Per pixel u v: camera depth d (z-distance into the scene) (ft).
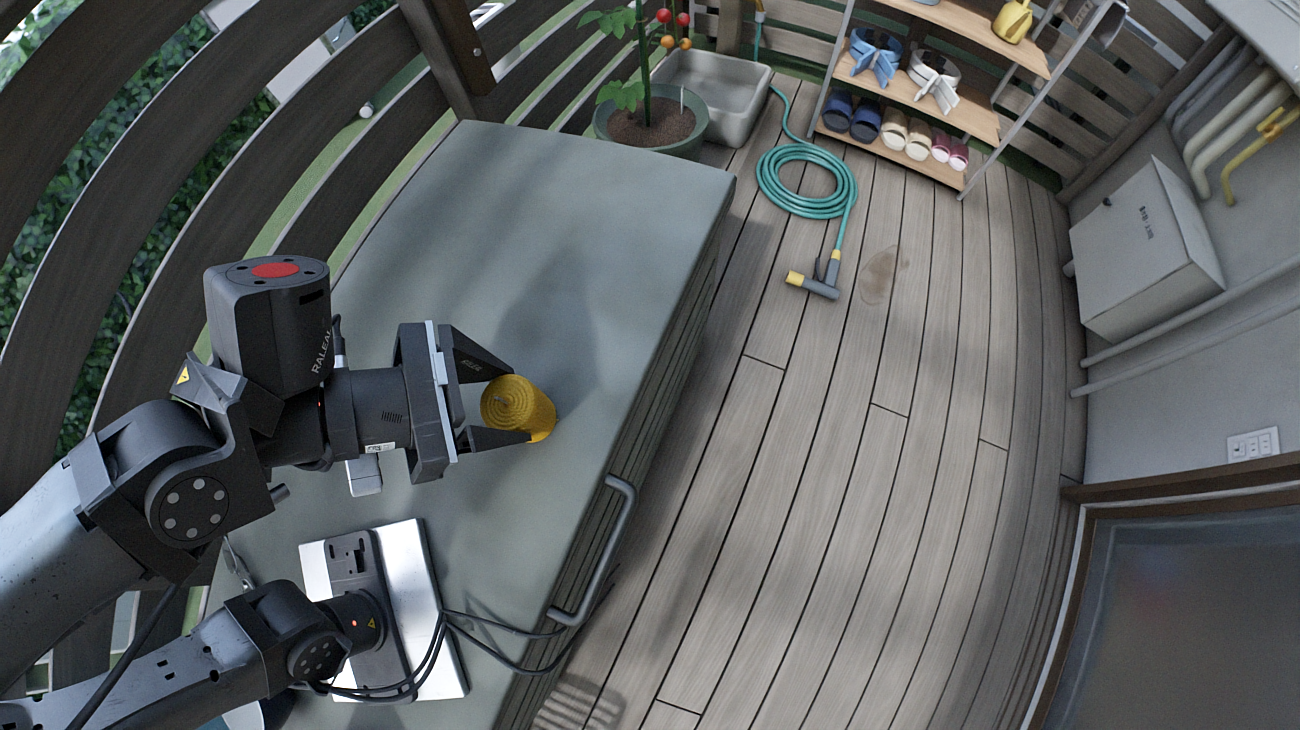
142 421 0.316
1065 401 2.995
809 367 3.187
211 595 1.013
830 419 3.046
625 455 1.584
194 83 0.699
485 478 1.196
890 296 3.431
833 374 3.165
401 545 1.086
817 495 2.865
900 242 3.571
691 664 2.500
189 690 0.334
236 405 0.398
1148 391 2.187
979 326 3.264
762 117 4.170
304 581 1.032
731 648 2.529
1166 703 1.033
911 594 2.571
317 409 0.589
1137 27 1.716
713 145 4.013
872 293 3.390
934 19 2.219
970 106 3.094
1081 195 3.517
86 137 1.646
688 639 2.563
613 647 2.554
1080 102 2.646
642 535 2.820
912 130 3.687
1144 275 2.027
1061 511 2.654
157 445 0.308
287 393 0.509
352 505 1.166
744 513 2.848
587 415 1.253
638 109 3.136
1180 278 1.705
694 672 2.478
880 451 2.946
